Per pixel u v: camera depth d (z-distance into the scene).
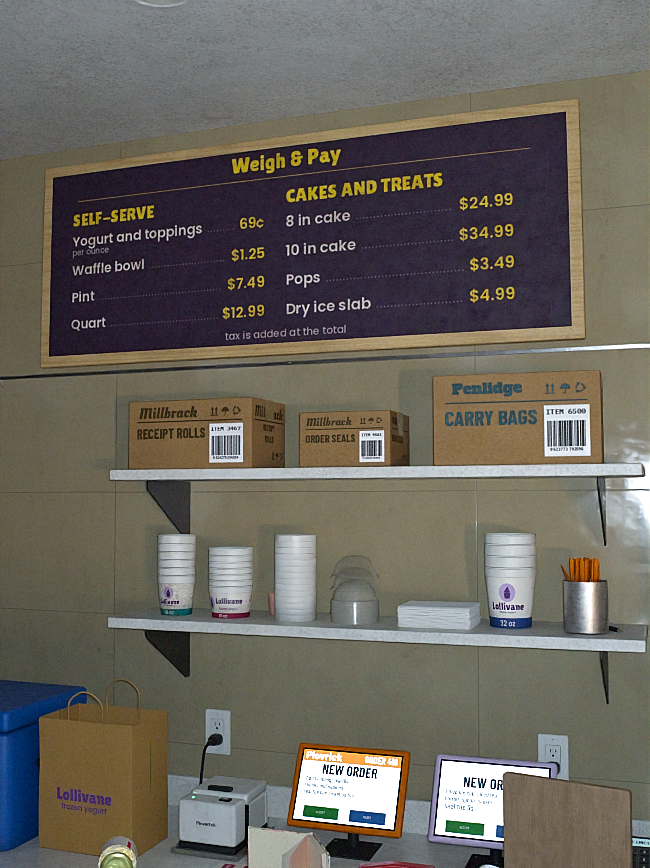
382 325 2.419
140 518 2.644
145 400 2.662
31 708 2.284
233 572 2.340
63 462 2.737
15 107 2.489
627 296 2.258
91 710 2.390
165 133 2.682
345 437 2.233
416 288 2.397
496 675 2.301
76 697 2.460
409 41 2.137
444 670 2.343
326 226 2.486
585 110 2.317
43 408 2.771
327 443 2.247
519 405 2.092
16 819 2.214
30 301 2.810
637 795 2.178
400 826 2.120
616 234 2.275
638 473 1.977
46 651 2.717
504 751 2.283
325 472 2.201
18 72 2.281
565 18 2.027
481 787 2.111
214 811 2.177
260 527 2.526
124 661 2.633
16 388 2.807
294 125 2.568
